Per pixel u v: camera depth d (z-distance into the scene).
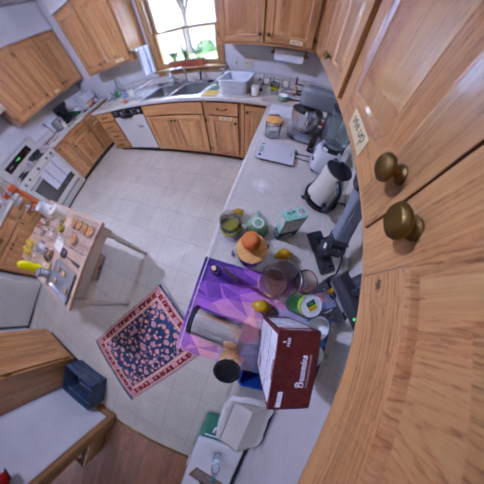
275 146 0.856
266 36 0.737
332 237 0.494
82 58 0.873
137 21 0.743
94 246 0.885
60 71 0.968
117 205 1.864
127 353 1.208
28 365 0.579
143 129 1.742
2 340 0.558
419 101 0.071
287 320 0.457
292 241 0.665
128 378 1.101
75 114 1.527
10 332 0.678
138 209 1.820
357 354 0.103
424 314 0.061
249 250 0.499
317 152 0.722
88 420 0.686
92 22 0.564
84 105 1.549
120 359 1.175
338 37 0.261
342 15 0.215
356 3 0.136
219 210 1.771
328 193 0.604
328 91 0.600
